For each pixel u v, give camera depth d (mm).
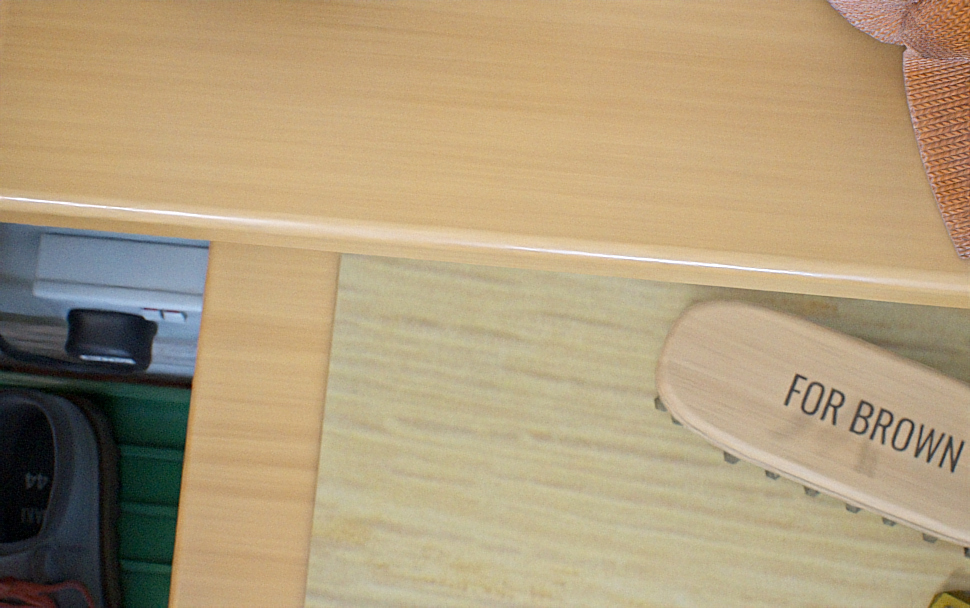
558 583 866
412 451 875
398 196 445
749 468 876
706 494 873
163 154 446
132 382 1666
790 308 887
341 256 888
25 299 1471
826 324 886
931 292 447
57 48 450
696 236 445
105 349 1249
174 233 456
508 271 888
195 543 870
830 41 453
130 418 1657
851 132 449
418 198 445
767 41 452
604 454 876
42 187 445
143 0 452
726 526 871
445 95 449
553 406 879
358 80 450
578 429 877
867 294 454
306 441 878
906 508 828
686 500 873
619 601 865
